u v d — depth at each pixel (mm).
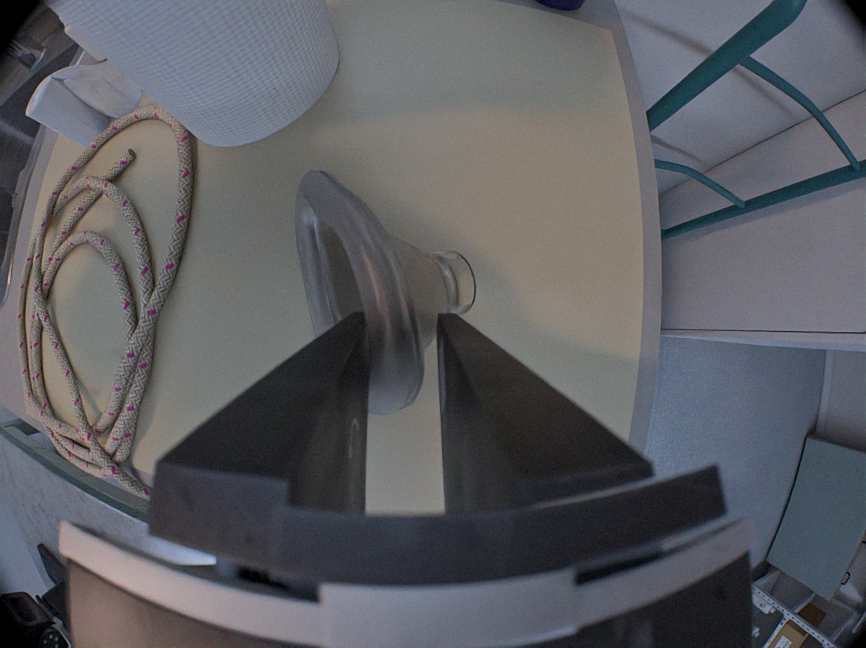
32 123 214
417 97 171
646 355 182
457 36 172
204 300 164
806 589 829
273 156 166
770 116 376
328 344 82
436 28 171
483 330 174
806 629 520
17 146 214
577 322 178
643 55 382
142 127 157
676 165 457
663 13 276
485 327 174
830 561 692
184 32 68
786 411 1205
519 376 66
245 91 120
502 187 174
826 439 1063
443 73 171
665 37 322
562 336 177
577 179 177
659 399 1133
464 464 66
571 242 177
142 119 154
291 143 166
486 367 71
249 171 165
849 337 295
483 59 173
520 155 175
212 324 165
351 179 169
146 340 153
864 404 869
